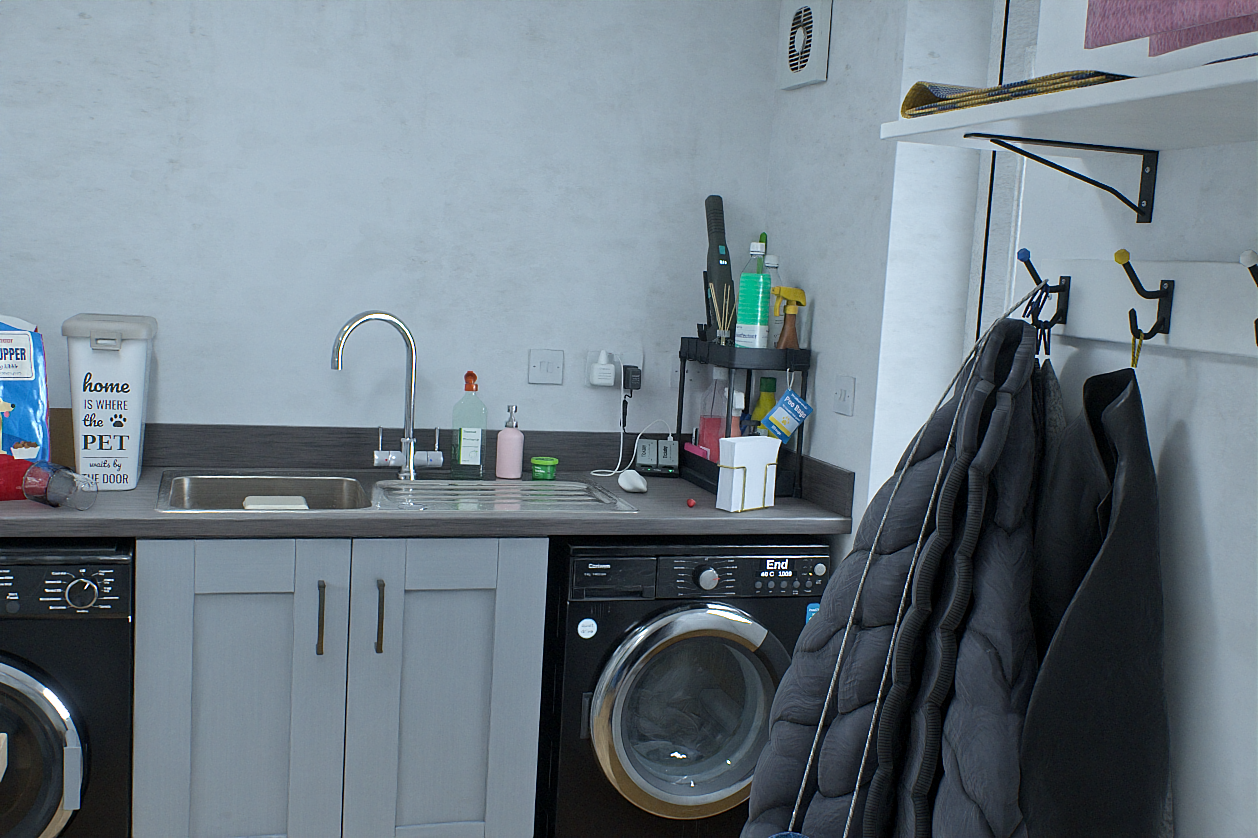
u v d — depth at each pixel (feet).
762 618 9.546
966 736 5.015
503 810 9.135
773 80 11.076
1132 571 4.889
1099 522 5.058
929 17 9.019
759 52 11.009
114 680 8.202
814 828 5.647
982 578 5.191
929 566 5.268
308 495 9.904
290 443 10.259
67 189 9.624
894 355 9.277
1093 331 5.443
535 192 10.619
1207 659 4.865
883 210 9.229
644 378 11.090
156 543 8.238
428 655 8.874
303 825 8.741
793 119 10.712
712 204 10.843
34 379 8.439
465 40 10.304
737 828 9.710
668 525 9.163
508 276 10.644
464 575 8.836
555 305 10.788
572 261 10.781
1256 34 4.697
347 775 8.783
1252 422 4.677
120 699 8.227
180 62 9.732
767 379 10.354
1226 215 4.819
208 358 10.060
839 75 9.930
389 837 8.923
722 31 10.893
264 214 10.041
